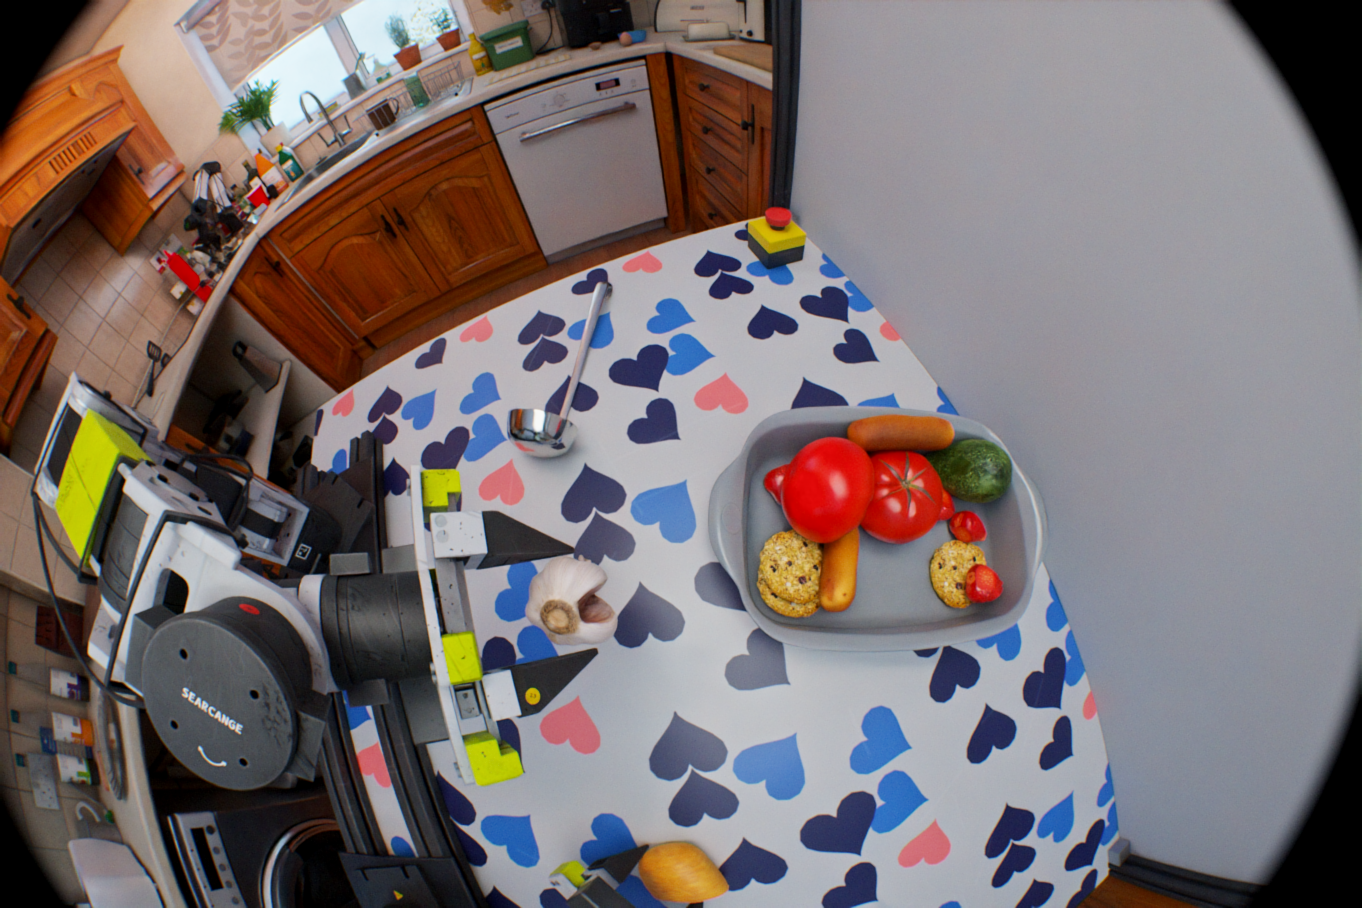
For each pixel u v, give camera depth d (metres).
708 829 0.308
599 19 0.910
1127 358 0.189
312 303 1.294
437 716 0.187
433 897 0.241
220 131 0.693
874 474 0.360
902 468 0.353
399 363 0.618
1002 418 0.374
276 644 0.086
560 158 1.276
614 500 0.465
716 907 0.265
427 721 0.183
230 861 0.256
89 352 0.423
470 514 0.198
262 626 0.086
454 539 0.188
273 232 0.960
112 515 0.078
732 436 0.478
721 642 0.388
